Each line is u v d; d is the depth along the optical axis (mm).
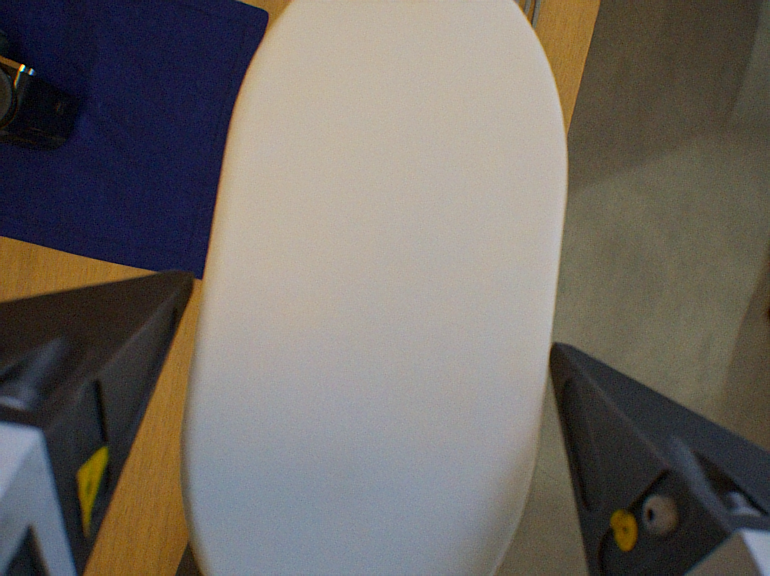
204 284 111
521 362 122
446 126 122
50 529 66
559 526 1340
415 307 118
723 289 1321
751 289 1331
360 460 114
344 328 115
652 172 1260
